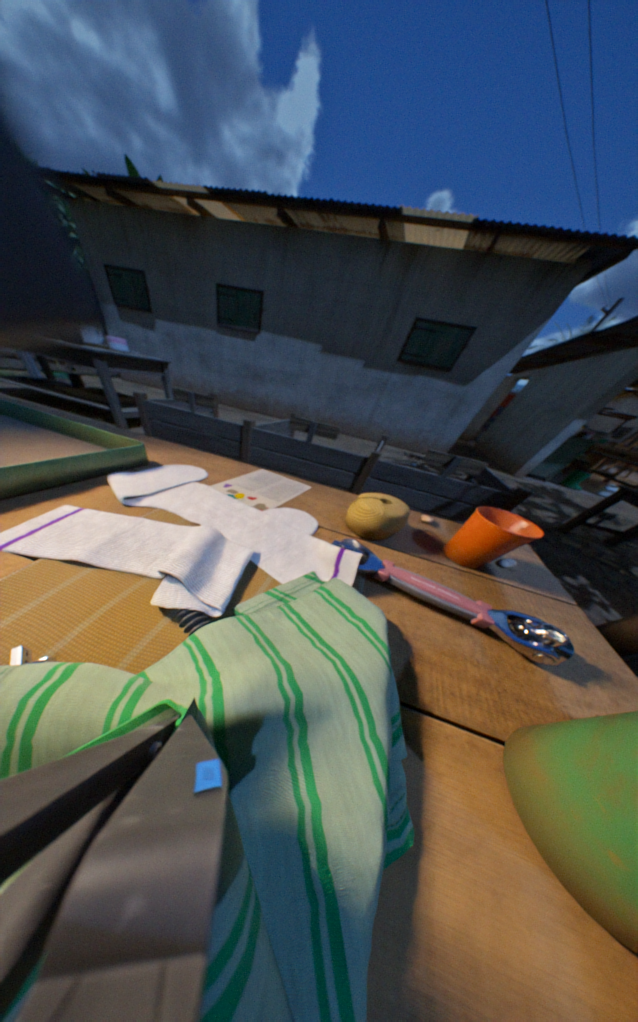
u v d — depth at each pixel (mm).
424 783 135
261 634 169
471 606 231
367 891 93
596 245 2192
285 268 3052
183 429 1757
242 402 4445
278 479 469
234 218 3182
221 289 3395
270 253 3001
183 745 66
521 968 95
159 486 351
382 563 266
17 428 430
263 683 126
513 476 3868
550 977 94
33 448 376
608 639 561
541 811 120
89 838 56
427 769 141
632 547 2116
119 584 206
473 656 211
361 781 116
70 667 123
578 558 1739
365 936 87
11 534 228
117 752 63
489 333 2888
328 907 90
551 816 116
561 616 279
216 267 3253
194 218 2999
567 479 3884
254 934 70
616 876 94
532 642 210
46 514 261
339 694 138
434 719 165
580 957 99
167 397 2515
